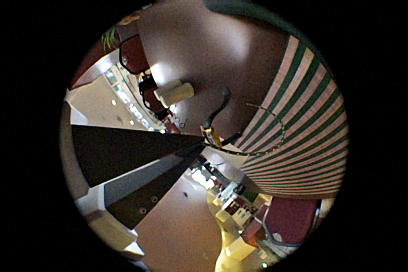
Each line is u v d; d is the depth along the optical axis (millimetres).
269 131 89
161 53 124
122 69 1552
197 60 92
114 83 1804
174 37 62
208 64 88
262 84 59
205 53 73
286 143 71
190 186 5305
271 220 173
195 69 113
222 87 107
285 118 58
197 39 55
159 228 659
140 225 439
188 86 156
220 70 85
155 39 77
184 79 160
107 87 1410
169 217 1164
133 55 207
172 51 100
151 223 648
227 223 3343
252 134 122
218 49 57
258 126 101
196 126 328
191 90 163
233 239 1504
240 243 762
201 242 798
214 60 76
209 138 114
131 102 3607
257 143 123
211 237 1157
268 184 157
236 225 3726
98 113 848
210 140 116
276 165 105
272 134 86
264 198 1802
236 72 71
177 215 1451
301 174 55
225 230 2195
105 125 1136
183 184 4417
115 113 1951
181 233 857
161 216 1014
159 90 155
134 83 2933
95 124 694
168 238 538
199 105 198
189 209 2242
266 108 74
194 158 51
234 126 150
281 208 181
